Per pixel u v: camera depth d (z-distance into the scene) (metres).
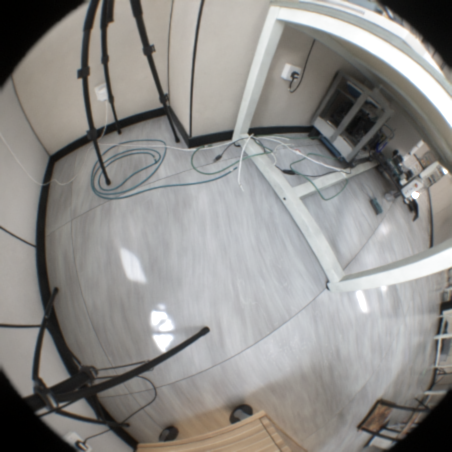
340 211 0.779
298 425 0.304
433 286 0.830
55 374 0.138
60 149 0.529
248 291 0.534
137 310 0.436
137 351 0.378
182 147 0.734
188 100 0.519
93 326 0.366
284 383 0.408
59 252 0.421
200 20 0.196
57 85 0.222
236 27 0.253
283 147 0.887
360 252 0.703
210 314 0.482
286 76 0.502
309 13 0.114
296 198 0.613
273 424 0.217
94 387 0.119
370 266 0.685
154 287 0.479
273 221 0.662
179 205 0.609
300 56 0.419
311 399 0.375
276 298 0.541
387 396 0.322
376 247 0.750
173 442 0.151
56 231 0.444
